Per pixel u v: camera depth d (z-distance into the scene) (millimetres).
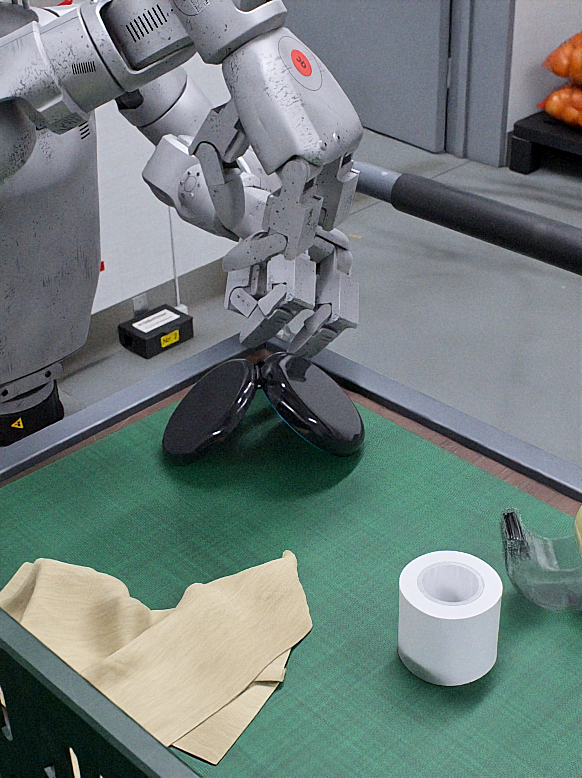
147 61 739
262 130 707
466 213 901
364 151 3793
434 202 920
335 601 741
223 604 725
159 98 1054
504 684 679
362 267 3105
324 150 710
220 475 855
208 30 708
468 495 828
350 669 692
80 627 709
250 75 707
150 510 823
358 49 3850
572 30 3660
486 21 3467
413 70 3688
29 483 853
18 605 729
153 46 731
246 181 944
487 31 3478
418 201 930
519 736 647
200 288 2921
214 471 859
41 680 461
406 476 848
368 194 974
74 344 1083
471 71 3575
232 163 785
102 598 711
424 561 693
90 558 782
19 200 962
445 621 654
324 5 3904
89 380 2668
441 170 3645
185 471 860
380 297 2963
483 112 3603
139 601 703
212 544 790
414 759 636
